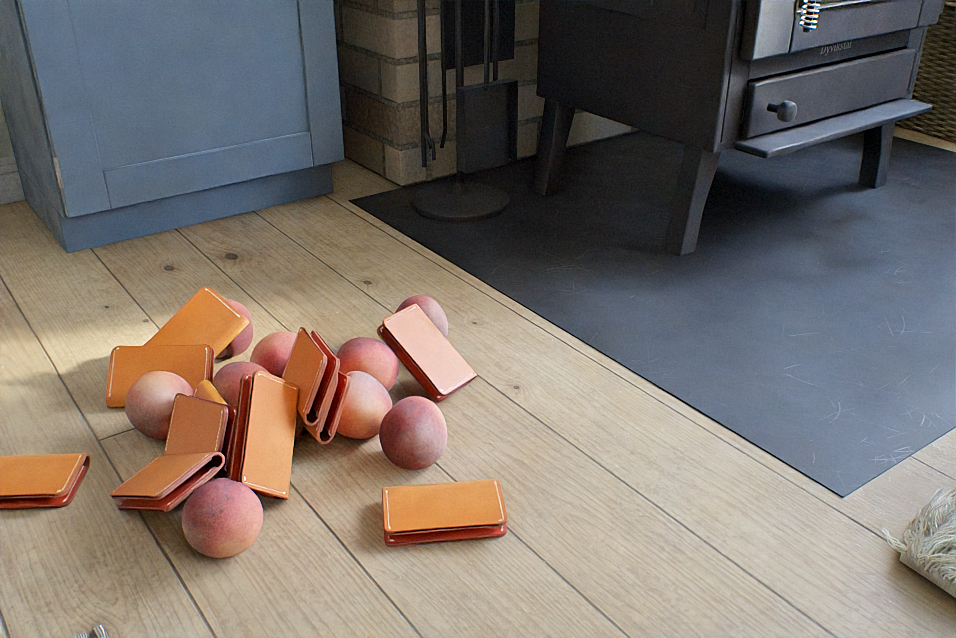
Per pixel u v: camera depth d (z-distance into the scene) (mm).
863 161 1625
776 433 967
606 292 1265
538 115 1765
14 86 1359
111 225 1413
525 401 1026
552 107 1545
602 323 1185
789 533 832
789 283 1288
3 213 1539
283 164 1480
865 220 1497
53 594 768
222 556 787
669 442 957
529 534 832
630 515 855
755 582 778
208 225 1489
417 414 887
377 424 936
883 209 1540
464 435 969
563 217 1511
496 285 1285
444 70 1522
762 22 1198
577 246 1405
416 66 1562
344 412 925
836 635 726
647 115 1369
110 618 744
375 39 1572
